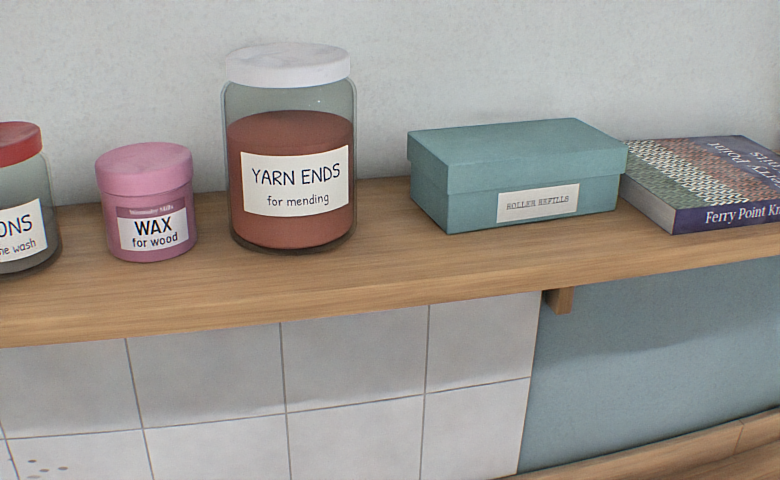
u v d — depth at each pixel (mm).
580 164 610
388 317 769
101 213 634
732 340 930
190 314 502
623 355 886
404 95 689
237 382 758
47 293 507
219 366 745
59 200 650
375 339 776
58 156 634
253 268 547
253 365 754
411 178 657
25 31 584
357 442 826
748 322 925
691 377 936
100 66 613
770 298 919
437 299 544
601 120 748
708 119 780
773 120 804
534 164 596
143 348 717
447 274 541
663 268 586
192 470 791
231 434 783
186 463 785
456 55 685
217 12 620
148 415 749
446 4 664
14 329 475
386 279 534
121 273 536
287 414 789
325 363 773
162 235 547
